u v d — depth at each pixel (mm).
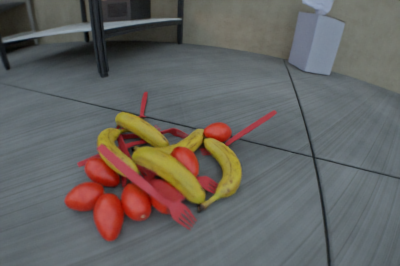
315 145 469
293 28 1259
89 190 262
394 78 1122
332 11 1075
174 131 455
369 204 305
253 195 333
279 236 265
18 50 1907
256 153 431
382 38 1016
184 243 254
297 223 283
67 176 331
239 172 336
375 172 392
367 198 318
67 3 1682
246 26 1374
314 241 253
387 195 320
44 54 1405
